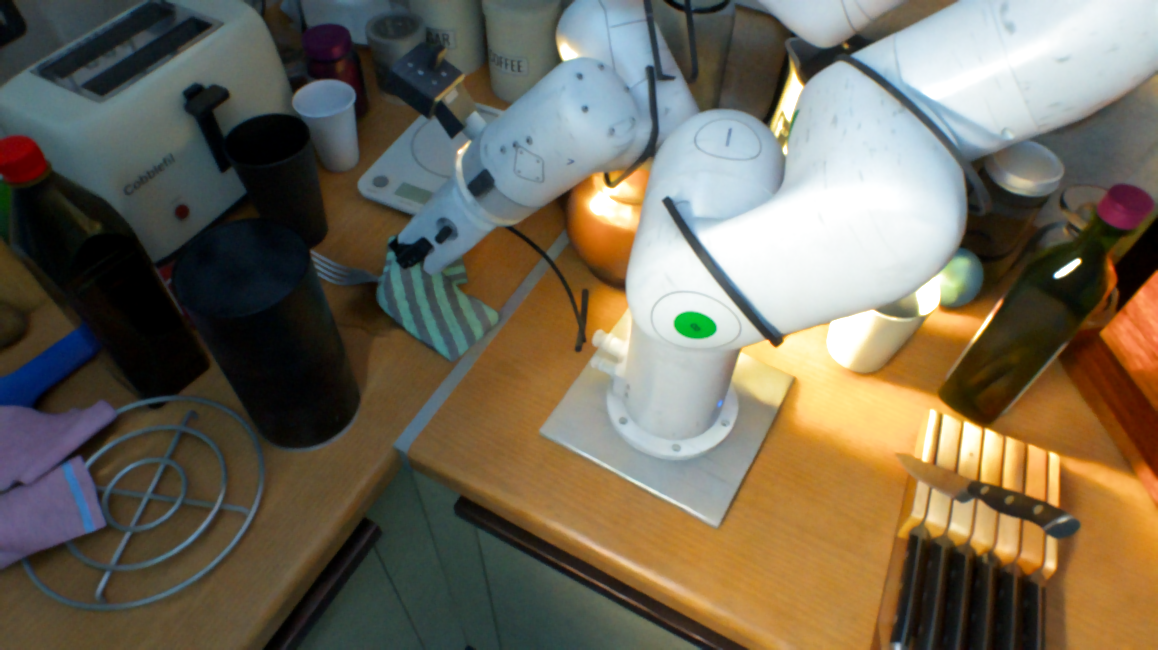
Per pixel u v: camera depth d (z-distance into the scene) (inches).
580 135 20.02
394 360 30.49
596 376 29.90
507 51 38.20
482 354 30.79
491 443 28.38
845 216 14.98
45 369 29.38
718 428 28.20
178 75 29.65
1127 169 32.25
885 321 27.34
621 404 28.70
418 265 30.25
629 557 25.91
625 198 29.30
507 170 22.04
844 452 28.56
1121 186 22.04
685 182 18.67
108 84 29.43
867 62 16.76
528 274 33.45
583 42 22.15
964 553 24.77
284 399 25.25
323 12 42.89
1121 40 13.90
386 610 36.35
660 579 25.52
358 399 28.90
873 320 27.58
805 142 16.45
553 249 34.30
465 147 23.80
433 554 39.11
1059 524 19.24
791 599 25.19
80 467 26.35
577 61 20.38
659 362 24.53
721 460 27.85
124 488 26.86
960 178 15.32
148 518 26.23
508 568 35.47
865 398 30.04
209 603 24.57
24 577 24.89
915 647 22.95
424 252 26.07
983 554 24.92
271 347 23.17
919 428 29.03
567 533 26.45
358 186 35.35
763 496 27.40
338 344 26.28
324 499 26.85
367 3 42.19
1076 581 25.81
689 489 27.12
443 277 31.42
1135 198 21.75
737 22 36.18
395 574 35.53
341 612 31.82
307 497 26.87
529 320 31.89
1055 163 31.33
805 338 31.74
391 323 31.55
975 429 27.89
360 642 35.03
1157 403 28.98
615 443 28.15
